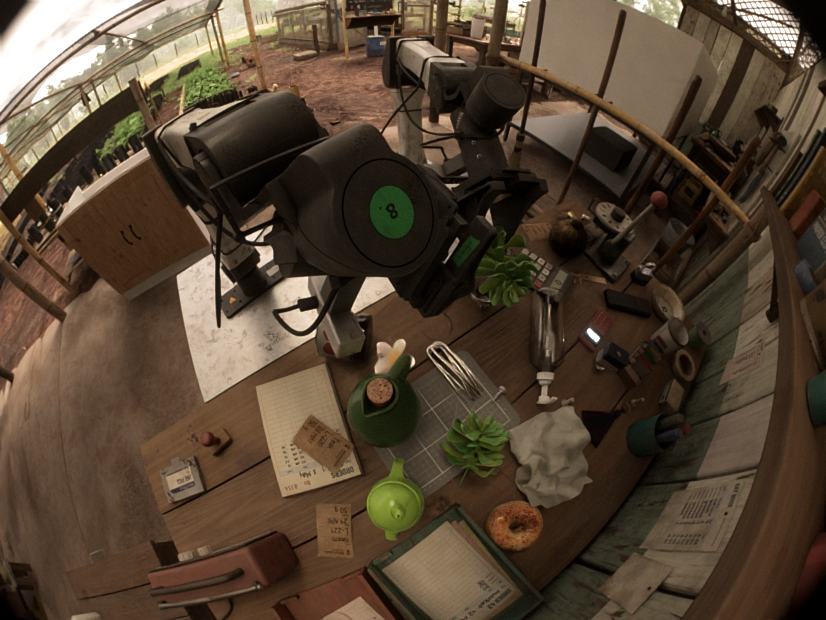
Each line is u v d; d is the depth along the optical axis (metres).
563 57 1.374
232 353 0.565
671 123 1.099
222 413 0.471
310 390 0.491
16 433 0.796
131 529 0.803
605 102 0.774
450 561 0.359
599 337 0.546
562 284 0.599
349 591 0.330
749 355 0.332
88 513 0.759
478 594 0.326
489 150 0.319
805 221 0.132
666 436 0.354
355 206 0.109
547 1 1.097
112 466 0.950
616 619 0.164
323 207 0.109
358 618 0.304
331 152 0.100
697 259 1.414
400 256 0.126
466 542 0.374
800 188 0.133
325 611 0.307
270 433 0.450
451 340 0.556
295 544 0.369
